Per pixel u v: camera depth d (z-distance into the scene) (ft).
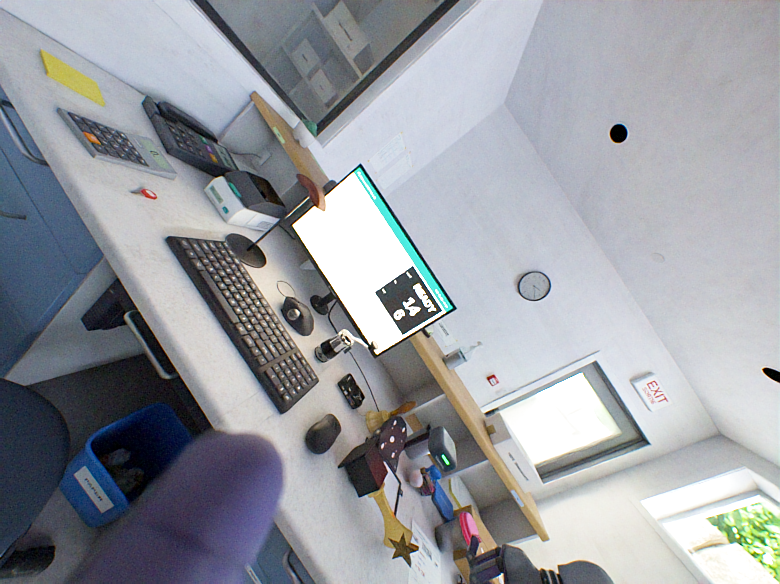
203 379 1.223
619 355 6.600
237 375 1.394
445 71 4.138
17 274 1.617
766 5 2.176
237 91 2.588
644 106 3.576
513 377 7.294
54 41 1.590
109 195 1.336
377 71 3.600
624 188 4.701
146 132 1.873
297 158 2.622
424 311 2.220
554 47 4.273
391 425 2.092
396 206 7.393
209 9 2.061
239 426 1.244
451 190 6.994
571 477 7.261
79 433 2.489
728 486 5.585
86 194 1.234
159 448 2.604
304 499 1.316
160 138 1.937
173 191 1.772
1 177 1.528
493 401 7.499
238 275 1.758
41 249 1.528
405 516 1.933
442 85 4.412
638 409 6.666
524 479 2.765
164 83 2.182
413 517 2.010
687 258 4.370
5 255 1.620
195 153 2.065
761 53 2.363
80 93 1.535
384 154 5.307
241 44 2.397
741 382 4.832
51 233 1.494
